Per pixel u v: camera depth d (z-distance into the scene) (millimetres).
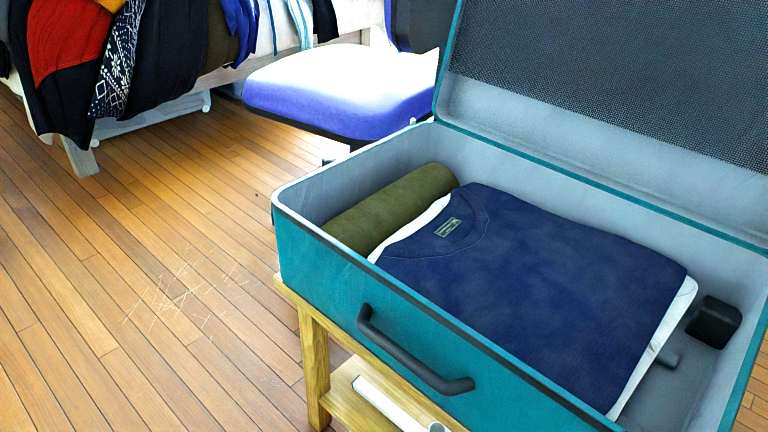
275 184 1913
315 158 2091
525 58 834
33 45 1483
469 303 651
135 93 1778
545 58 812
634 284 654
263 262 1545
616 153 811
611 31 778
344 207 882
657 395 652
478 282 673
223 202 1800
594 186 789
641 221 759
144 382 1179
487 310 639
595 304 632
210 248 1588
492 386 541
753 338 541
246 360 1243
